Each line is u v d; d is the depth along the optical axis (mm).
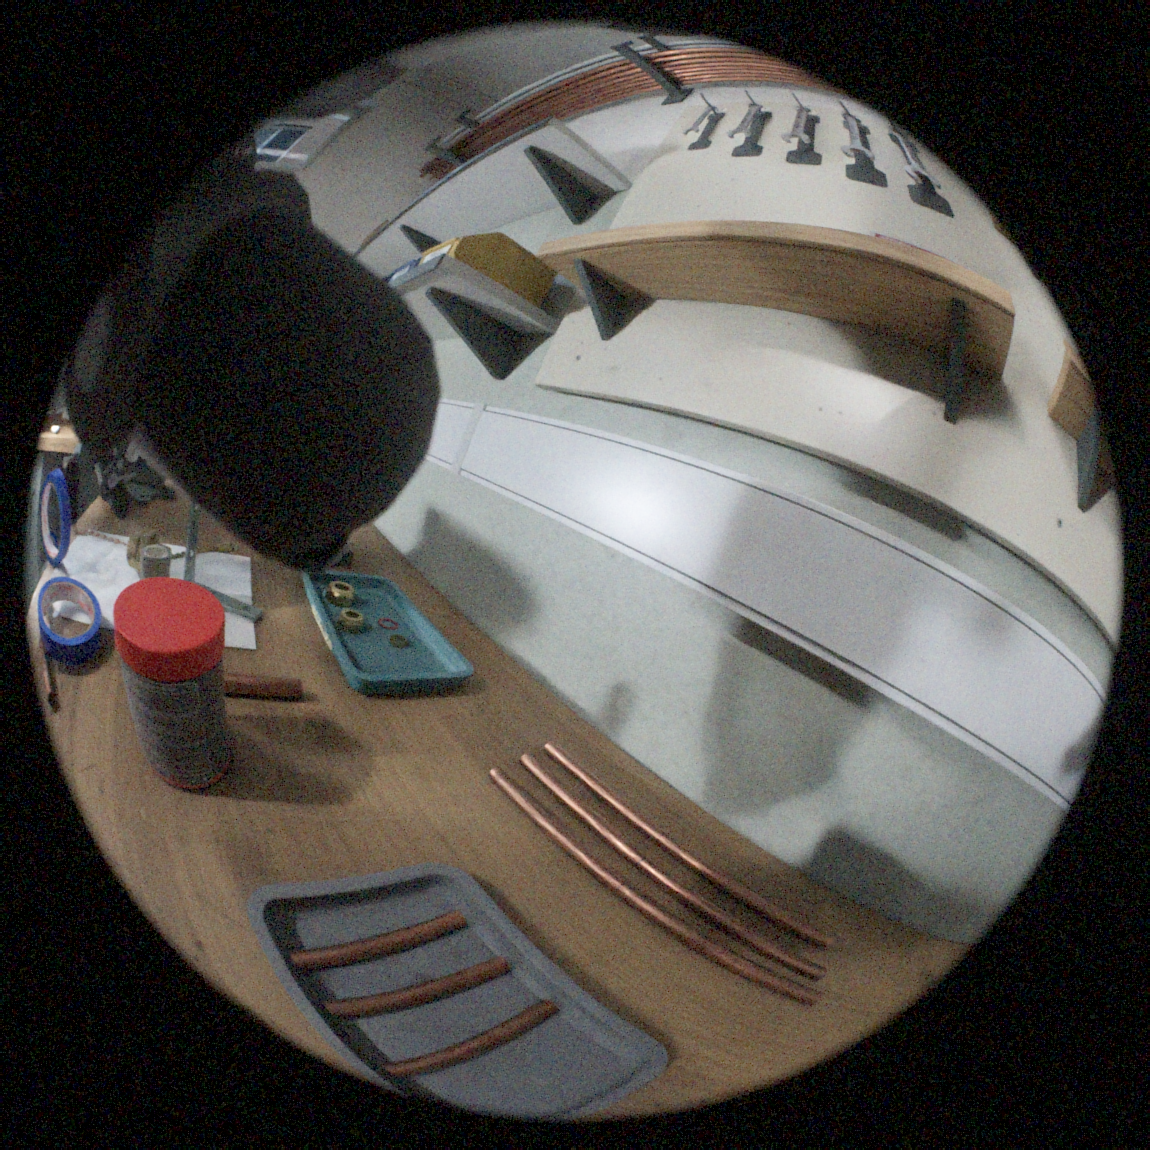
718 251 246
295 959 72
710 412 335
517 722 368
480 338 521
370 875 139
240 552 413
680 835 279
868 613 232
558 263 365
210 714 138
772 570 283
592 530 393
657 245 273
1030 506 145
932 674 193
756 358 308
